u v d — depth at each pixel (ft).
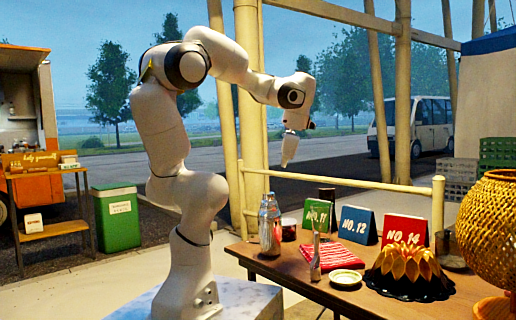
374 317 2.812
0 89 13.938
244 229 10.638
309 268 3.429
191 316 2.900
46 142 14.317
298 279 3.495
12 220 10.101
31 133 15.748
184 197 2.882
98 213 10.949
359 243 4.418
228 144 12.729
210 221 3.028
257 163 11.882
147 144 2.719
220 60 2.877
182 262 2.997
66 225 10.587
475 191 2.477
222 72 2.971
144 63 2.736
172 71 2.470
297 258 4.041
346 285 3.218
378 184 6.830
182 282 2.956
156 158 2.760
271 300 3.267
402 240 4.000
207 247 3.098
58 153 10.805
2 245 12.253
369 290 3.195
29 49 10.673
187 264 2.996
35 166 10.436
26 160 10.281
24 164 10.255
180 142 2.766
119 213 11.028
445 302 2.924
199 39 2.747
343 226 4.666
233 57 2.935
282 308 3.517
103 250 10.974
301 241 4.624
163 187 2.957
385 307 2.889
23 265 10.241
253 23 11.383
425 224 3.855
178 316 2.797
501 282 2.319
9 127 15.219
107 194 10.744
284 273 3.654
